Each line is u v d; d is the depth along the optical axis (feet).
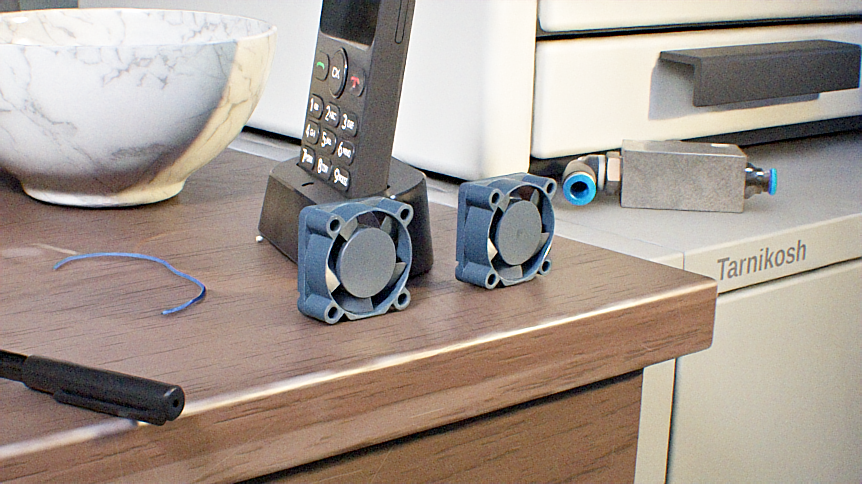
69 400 1.268
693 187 2.337
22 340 1.433
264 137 2.813
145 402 1.237
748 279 2.214
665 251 2.103
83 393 1.266
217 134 1.912
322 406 1.381
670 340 1.688
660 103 2.567
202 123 1.873
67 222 1.877
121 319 1.507
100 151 1.837
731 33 2.662
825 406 2.426
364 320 1.530
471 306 1.587
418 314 1.555
